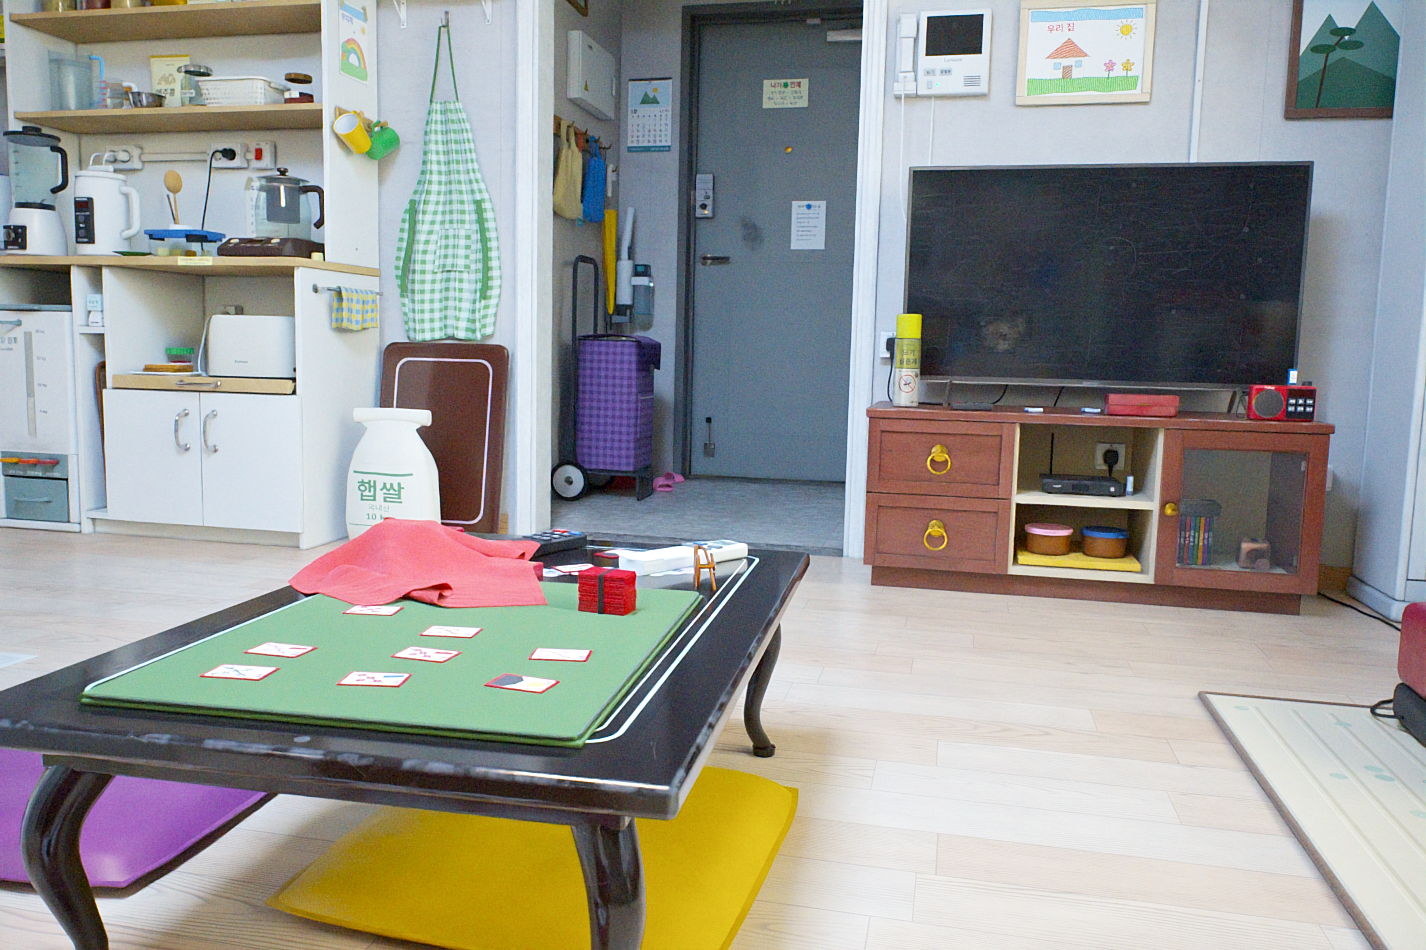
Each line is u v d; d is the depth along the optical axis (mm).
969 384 3028
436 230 3315
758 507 4101
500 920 1050
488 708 858
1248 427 2489
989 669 2062
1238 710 1827
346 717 831
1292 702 1877
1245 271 2655
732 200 4853
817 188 4763
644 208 4841
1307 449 2471
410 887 1097
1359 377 2804
